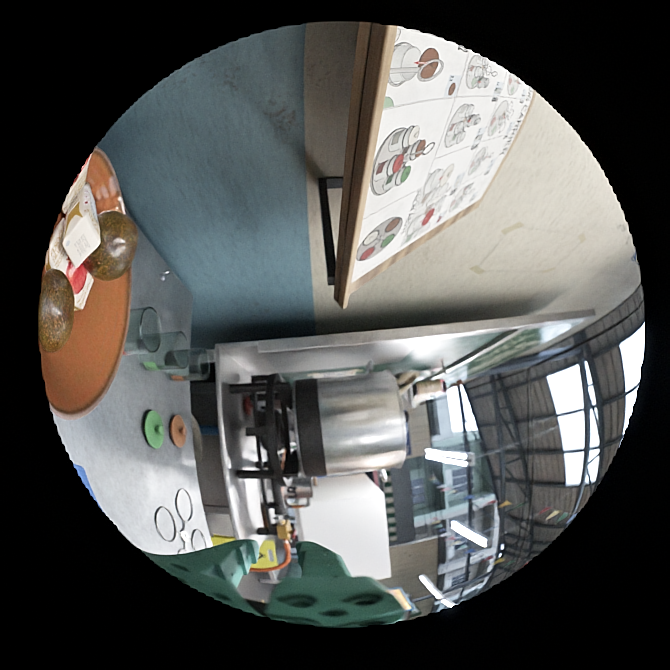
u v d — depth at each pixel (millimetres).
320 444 738
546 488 3773
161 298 524
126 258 232
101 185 219
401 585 4602
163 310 531
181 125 280
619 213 434
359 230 255
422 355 1109
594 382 2554
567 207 495
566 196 459
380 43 89
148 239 491
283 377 1223
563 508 3048
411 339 786
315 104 300
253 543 86
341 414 763
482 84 166
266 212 496
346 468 772
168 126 272
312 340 767
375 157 197
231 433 742
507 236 627
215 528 2077
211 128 303
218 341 1139
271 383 805
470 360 1328
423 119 184
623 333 2064
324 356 930
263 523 854
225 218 491
